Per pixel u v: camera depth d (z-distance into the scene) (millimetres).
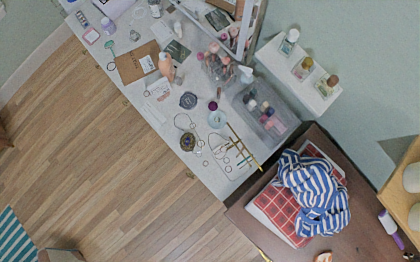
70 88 1985
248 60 1058
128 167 1868
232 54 1111
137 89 1199
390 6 441
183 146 1106
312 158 902
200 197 1832
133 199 1821
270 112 998
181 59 1215
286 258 952
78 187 1827
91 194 1820
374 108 723
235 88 1204
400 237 959
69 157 1872
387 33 500
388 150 793
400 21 445
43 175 1837
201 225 1792
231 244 1766
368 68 634
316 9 638
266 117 993
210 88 1203
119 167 1866
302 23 728
